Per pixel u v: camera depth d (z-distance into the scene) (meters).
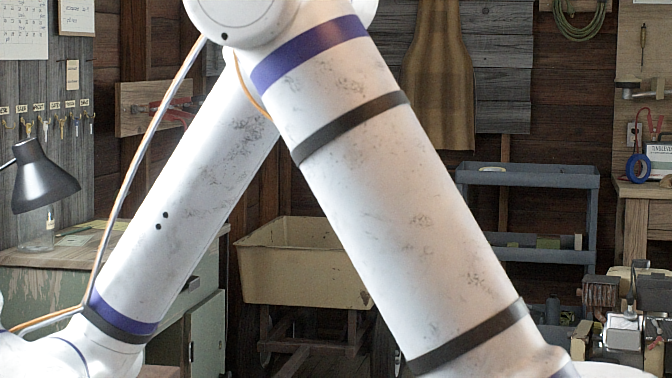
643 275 3.427
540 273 5.458
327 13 1.157
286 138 1.183
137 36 3.648
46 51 2.812
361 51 1.161
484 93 5.307
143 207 1.428
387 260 1.131
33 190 2.143
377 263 1.139
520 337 1.125
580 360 3.419
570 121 5.358
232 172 1.380
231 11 1.150
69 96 2.975
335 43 1.150
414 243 1.122
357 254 1.156
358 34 1.171
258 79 1.179
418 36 5.281
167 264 1.420
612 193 5.361
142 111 3.569
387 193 1.128
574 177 4.822
